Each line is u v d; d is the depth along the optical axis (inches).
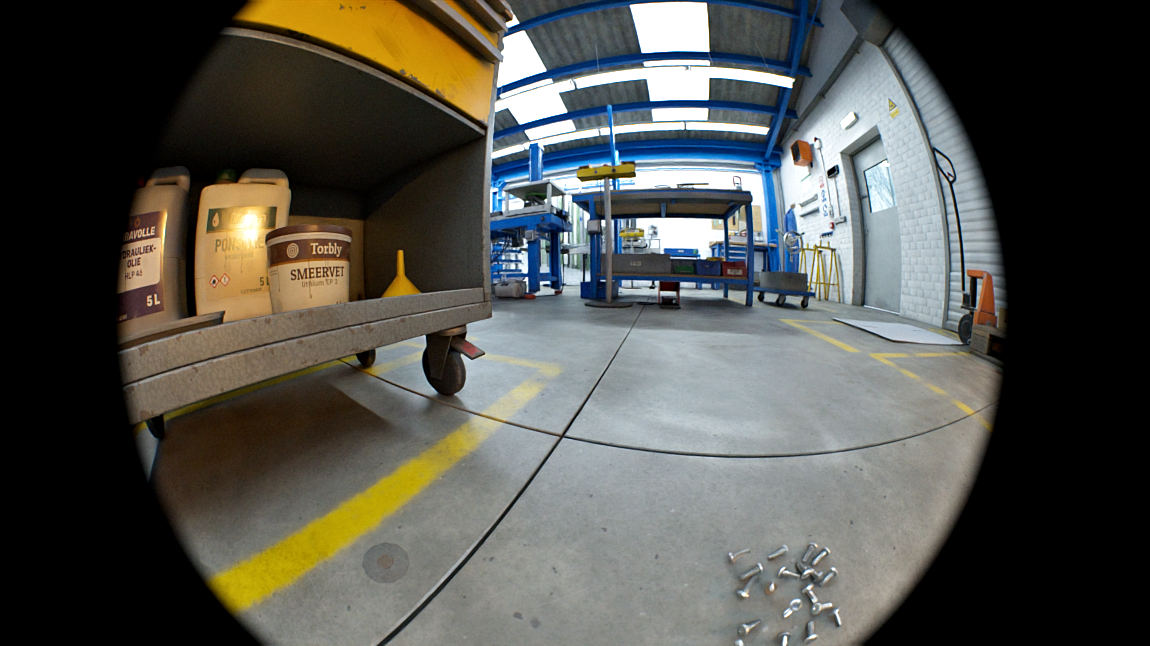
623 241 177.75
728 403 14.52
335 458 8.45
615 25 81.69
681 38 81.94
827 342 25.15
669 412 14.41
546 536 6.56
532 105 155.88
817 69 50.39
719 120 134.03
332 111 7.72
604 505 7.91
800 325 37.61
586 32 89.69
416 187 18.26
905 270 39.06
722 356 24.09
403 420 13.10
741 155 153.70
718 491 7.63
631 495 8.29
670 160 177.60
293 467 6.68
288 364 5.78
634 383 19.10
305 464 7.23
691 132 154.36
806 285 63.04
